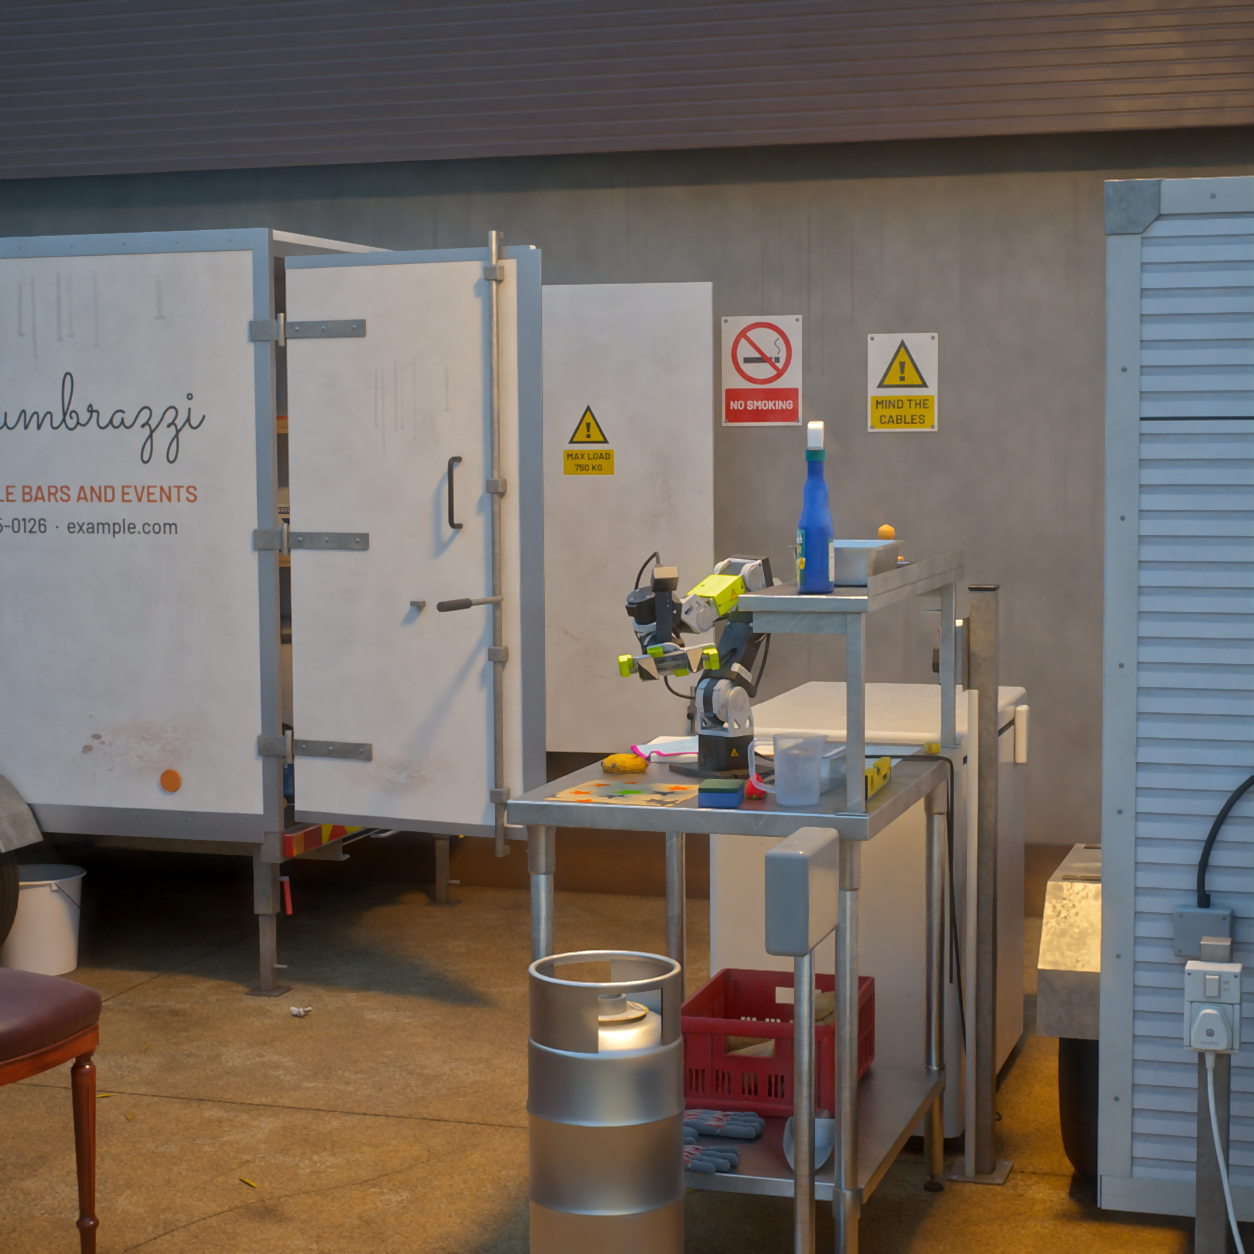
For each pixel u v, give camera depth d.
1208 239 3.323
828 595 3.715
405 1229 4.345
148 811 6.142
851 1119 3.777
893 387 7.083
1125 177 6.835
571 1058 3.518
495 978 6.331
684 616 4.018
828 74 6.791
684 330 7.090
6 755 6.261
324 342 5.870
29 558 6.194
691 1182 3.905
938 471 7.065
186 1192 4.563
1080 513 6.948
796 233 7.139
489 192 7.424
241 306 5.955
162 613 6.088
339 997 6.129
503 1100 5.178
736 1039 4.403
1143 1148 3.447
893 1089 4.376
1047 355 6.942
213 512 6.022
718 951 4.854
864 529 7.146
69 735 6.198
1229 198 3.305
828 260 7.116
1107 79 6.557
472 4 7.099
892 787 3.992
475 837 7.593
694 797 3.900
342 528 5.887
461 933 6.899
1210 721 3.373
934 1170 4.532
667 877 4.653
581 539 7.210
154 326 6.032
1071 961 4.320
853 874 3.743
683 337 7.093
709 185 7.209
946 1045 4.725
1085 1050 4.375
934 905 4.492
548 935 3.913
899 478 7.102
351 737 5.920
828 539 3.756
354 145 7.248
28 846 6.469
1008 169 6.934
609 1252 3.531
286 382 7.438
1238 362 3.322
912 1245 4.240
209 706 6.068
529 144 7.078
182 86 7.407
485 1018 5.901
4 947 6.363
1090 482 6.933
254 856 6.146
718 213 7.207
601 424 7.167
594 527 7.198
